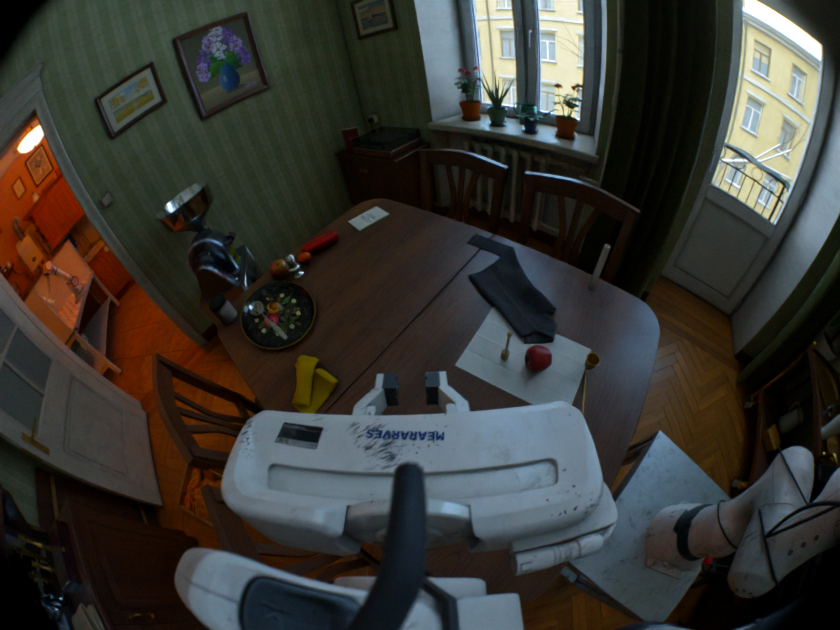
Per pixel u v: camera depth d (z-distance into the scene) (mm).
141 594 277
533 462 118
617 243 794
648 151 918
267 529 93
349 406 649
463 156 1025
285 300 910
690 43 360
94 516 373
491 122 1552
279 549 376
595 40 911
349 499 107
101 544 301
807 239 424
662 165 882
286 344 784
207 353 1791
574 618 563
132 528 538
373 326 793
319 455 126
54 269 1179
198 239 1238
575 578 635
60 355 753
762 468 500
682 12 294
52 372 630
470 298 808
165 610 303
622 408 532
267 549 353
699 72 427
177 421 476
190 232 1451
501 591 340
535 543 89
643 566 296
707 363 1157
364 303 853
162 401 478
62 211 1508
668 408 1088
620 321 678
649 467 446
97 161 709
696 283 1427
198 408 621
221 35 877
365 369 711
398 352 729
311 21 1234
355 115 2020
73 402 735
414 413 620
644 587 258
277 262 967
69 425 621
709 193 1015
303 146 1832
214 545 909
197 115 1108
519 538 92
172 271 1441
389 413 627
